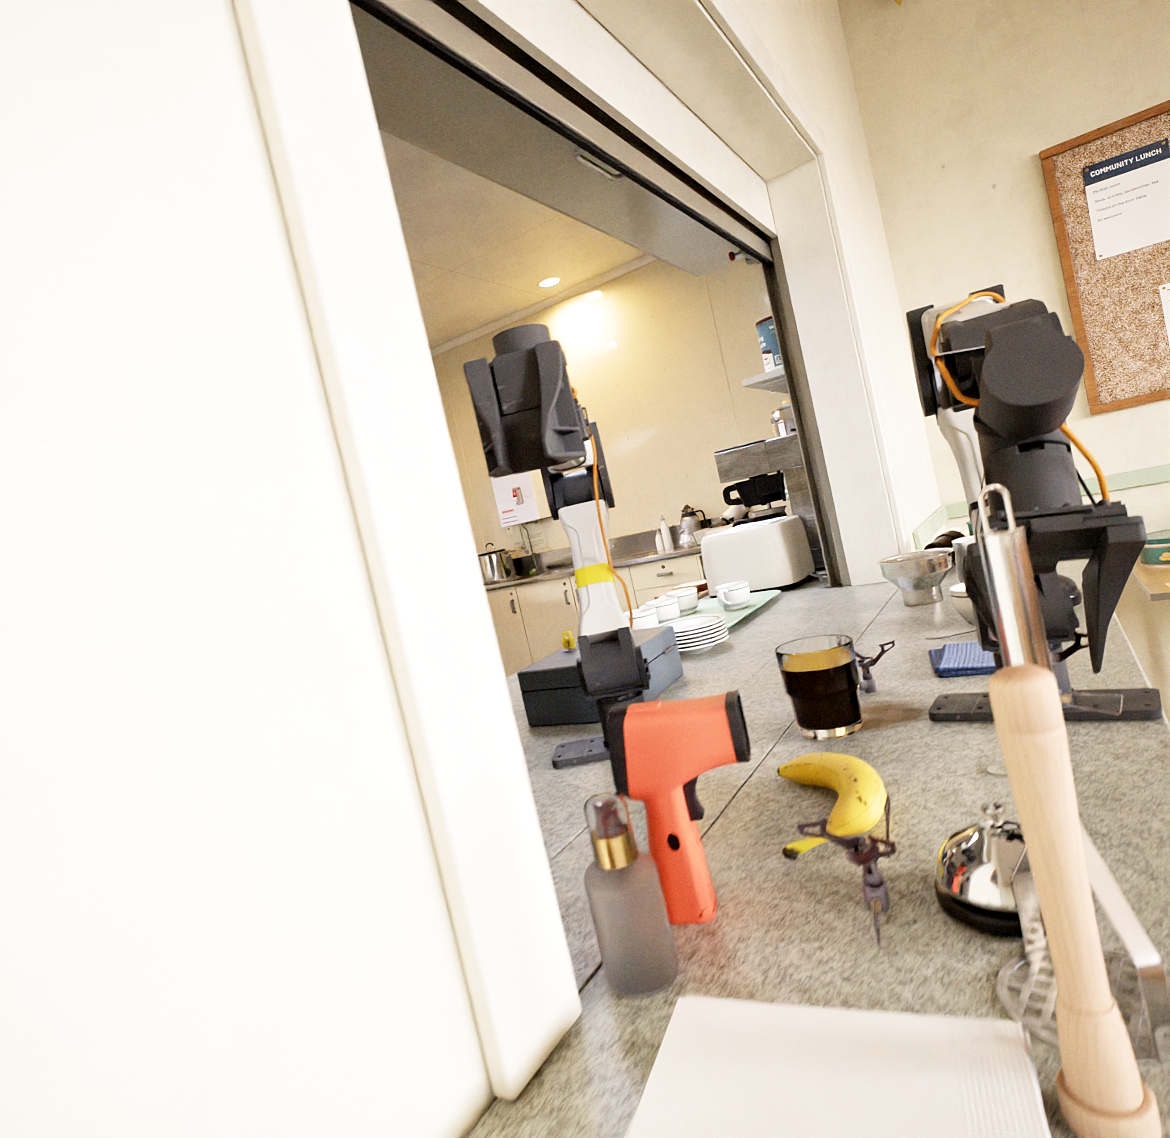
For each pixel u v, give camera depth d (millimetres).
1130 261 2284
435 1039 372
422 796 392
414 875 379
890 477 1746
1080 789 584
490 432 567
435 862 392
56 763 256
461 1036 387
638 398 5416
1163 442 2319
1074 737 682
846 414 1770
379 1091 340
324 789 343
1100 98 2274
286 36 378
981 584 521
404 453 398
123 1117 255
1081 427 2426
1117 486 2384
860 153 2439
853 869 541
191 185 338
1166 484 2331
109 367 294
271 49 368
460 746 396
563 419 613
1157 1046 326
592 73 1039
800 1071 332
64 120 295
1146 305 2280
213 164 350
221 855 298
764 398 4925
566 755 932
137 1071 261
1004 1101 295
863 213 2251
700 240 1718
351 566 378
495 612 5722
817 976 434
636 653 900
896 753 736
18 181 277
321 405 379
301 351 375
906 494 2020
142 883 272
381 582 378
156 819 280
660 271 5176
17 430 263
